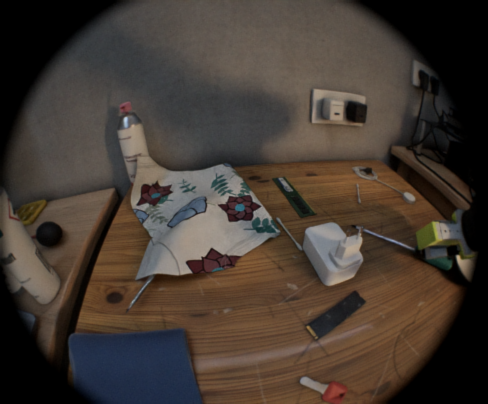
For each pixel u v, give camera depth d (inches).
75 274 10.90
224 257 11.05
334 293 8.89
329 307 8.35
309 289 9.25
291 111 17.38
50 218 15.41
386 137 19.59
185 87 15.07
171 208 14.72
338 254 8.51
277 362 6.64
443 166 16.07
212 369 6.51
